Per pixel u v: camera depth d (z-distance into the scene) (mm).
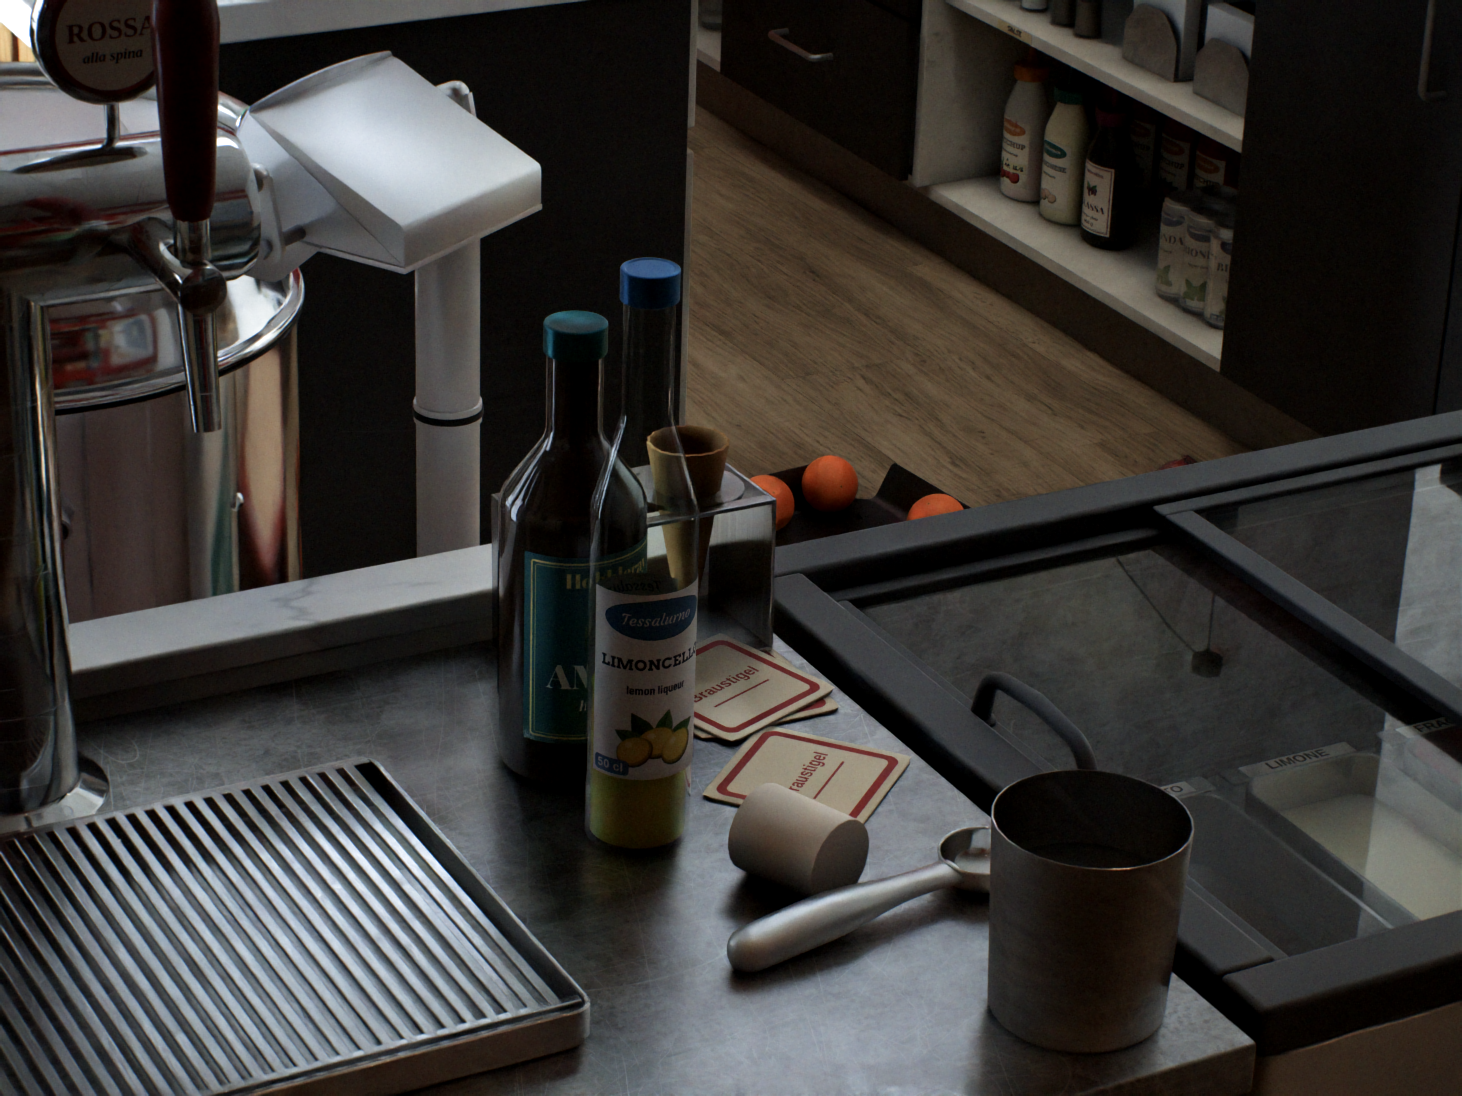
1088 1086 1709
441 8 3353
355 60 2215
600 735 1868
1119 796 1772
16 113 2344
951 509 4335
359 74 2222
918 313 5108
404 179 2151
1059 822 1781
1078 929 1698
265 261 2136
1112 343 4944
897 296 5168
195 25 1672
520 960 1749
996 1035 1747
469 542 2264
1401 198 4200
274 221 2121
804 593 2197
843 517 4441
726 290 5169
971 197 5220
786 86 5522
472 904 1796
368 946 1796
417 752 1995
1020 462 4629
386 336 3482
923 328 5055
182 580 2292
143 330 2217
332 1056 1704
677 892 1863
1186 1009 1774
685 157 3564
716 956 1807
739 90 5813
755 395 4809
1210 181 5046
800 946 1796
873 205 5481
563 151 3494
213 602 2082
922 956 1813
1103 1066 1725
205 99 1692
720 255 5301
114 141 1806
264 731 2012
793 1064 1719
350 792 1898
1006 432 4719
